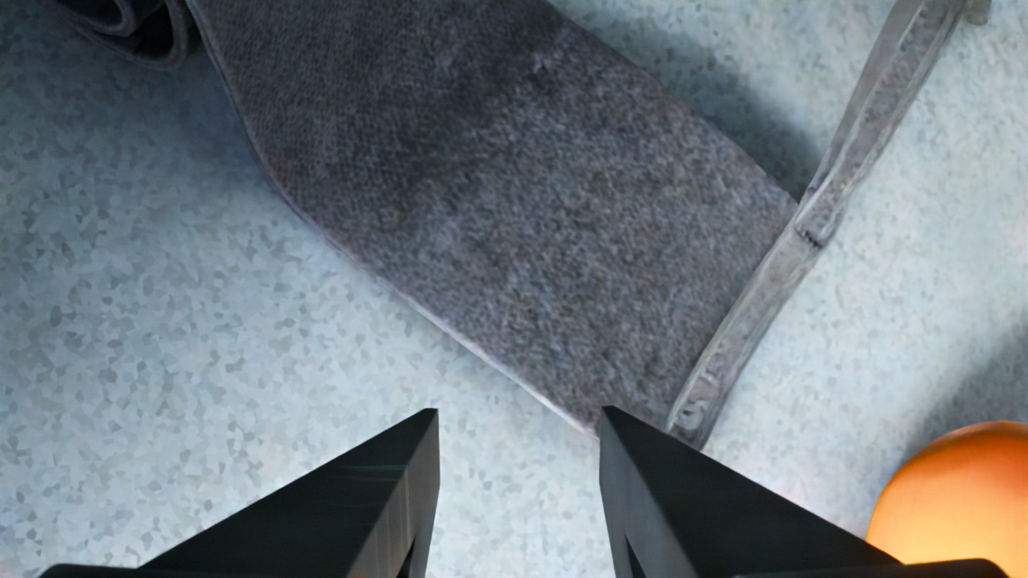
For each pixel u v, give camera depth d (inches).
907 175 14.56
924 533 12.43
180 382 11.59
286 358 11.95
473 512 12.37
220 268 11.84
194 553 5.12
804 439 13.69
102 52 11.71
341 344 12.14
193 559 5.07
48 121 11.47
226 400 11.71
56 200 11.41
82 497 11.19
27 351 11.18
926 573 4.27
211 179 11.91
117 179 11.62
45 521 11.06
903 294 14.35
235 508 11.62
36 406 11.15
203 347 11.70
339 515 5.51
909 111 14.68
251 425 11.76
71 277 11.38
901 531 12.63
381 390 12.21
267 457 11.78
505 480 12.52
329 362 12.08
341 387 12.09
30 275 11.26
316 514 5.52
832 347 13.94
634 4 13.63
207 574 4.35
